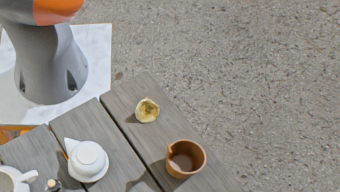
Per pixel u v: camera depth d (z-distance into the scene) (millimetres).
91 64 1149
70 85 1109
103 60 1146
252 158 1533
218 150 1576
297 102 1594
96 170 810
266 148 1539
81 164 810
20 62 1035
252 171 1512
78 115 949
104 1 2047
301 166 1482
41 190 885
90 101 959
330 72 1620
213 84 1708
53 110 1107
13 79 1185
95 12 2028
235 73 1709
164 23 1900
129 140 898
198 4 1912
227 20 1836
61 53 974
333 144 1492
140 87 947
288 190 1455
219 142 1589
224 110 1645
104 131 916
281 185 1467
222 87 1689
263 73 1678
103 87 1105
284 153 1516
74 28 1222
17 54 1010
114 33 1942
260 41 1751
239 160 1541
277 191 1461
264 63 1700
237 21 1821
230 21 1831
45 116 1104
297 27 1743
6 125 1129
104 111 939
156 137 882
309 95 1596
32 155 928
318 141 1509
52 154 918
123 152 883
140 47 1873
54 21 807
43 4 734
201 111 1664
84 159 808
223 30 1817
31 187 893
